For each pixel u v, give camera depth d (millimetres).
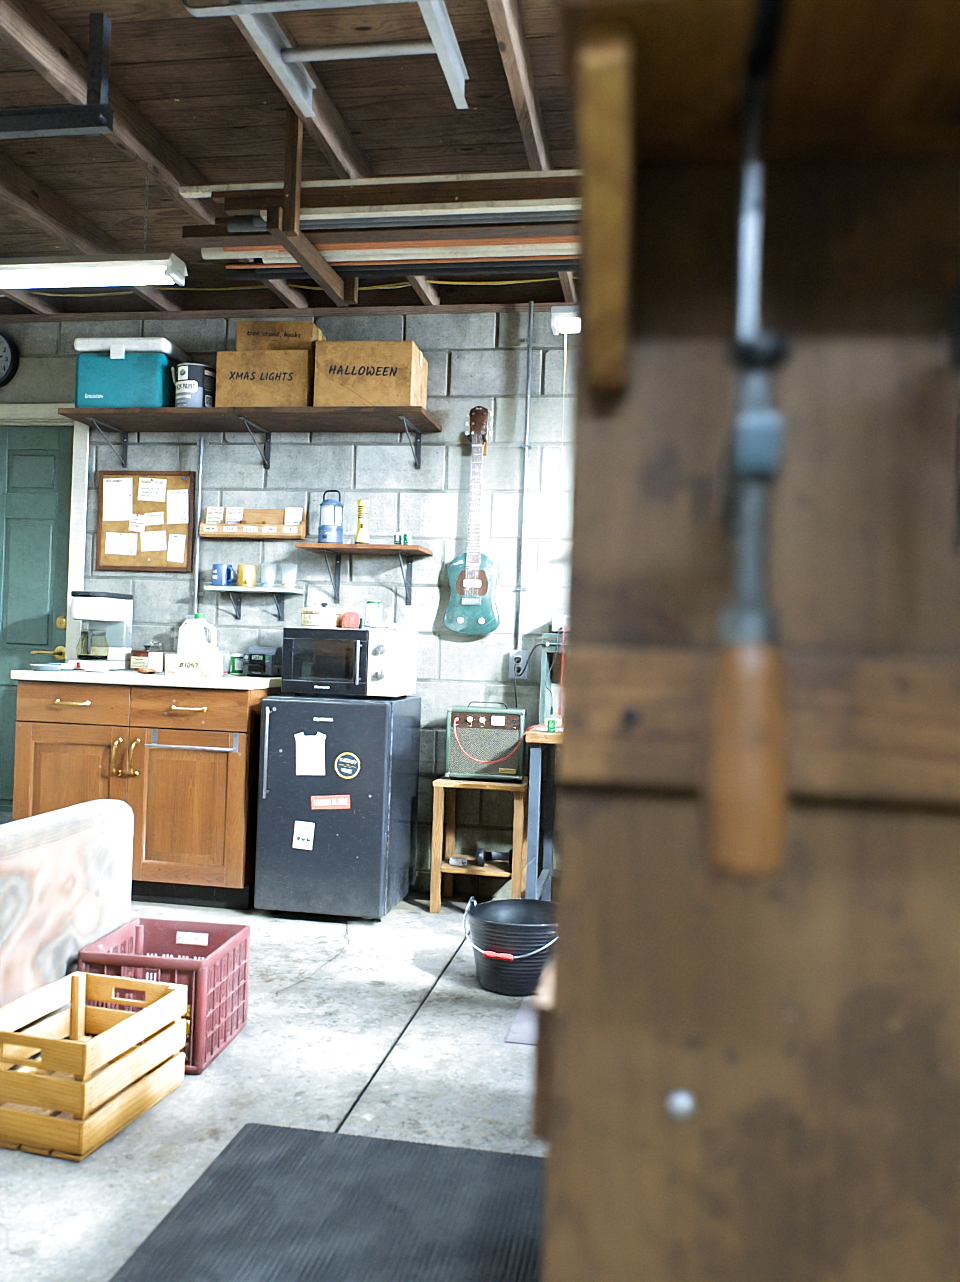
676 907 499
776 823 371
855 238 489
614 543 507
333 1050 2670
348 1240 1823
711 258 500
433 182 2864
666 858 500
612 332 470
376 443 4467
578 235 512
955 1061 477
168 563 4601
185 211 3885
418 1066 2588
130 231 4096
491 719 4101
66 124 2429
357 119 3155
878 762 471
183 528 4591
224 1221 1867
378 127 3199
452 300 4573
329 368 4130
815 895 488
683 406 502
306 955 3464
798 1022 489
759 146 441
